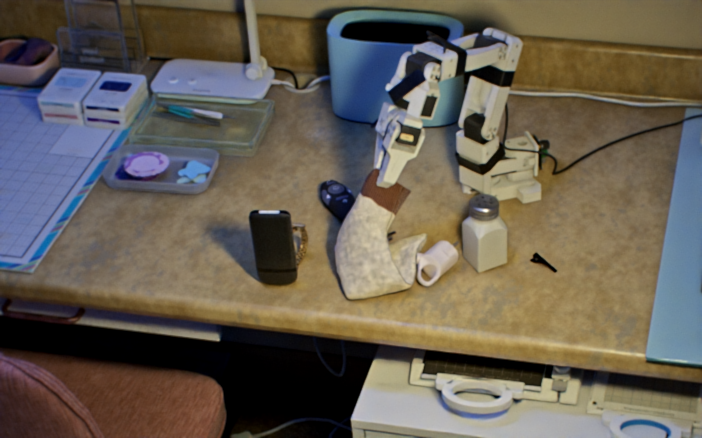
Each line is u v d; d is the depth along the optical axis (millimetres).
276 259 1979
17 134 2324
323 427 2853
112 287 2025
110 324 2111
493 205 1981
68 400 1824
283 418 2876
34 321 2989
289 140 2299
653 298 1972
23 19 2528
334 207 2126
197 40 2478
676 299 1959
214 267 2053
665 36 2312
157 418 2265
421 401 2006
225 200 2178
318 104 2380
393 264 1963
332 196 2137
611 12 2307
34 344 3022
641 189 2169
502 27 2364
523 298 1980
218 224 2132
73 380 2340
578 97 2374
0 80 2453
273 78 2433
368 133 2309
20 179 2225
